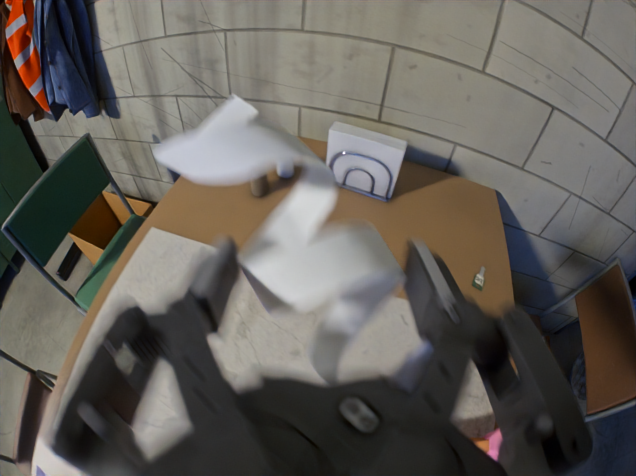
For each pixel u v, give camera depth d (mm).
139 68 654
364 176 571
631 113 324
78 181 644
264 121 742
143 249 474
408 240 531
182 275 450
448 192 628
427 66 509
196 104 738
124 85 712
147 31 547
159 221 520
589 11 223
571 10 252
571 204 615
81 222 1095
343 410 54
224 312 103
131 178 1115
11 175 927
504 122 539
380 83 576
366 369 381
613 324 429
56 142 1047
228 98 704
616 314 428
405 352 398
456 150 648
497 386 73
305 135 748
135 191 1189
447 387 52
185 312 77
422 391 52
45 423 239
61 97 566
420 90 560
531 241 779
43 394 462
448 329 73
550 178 591
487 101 519
